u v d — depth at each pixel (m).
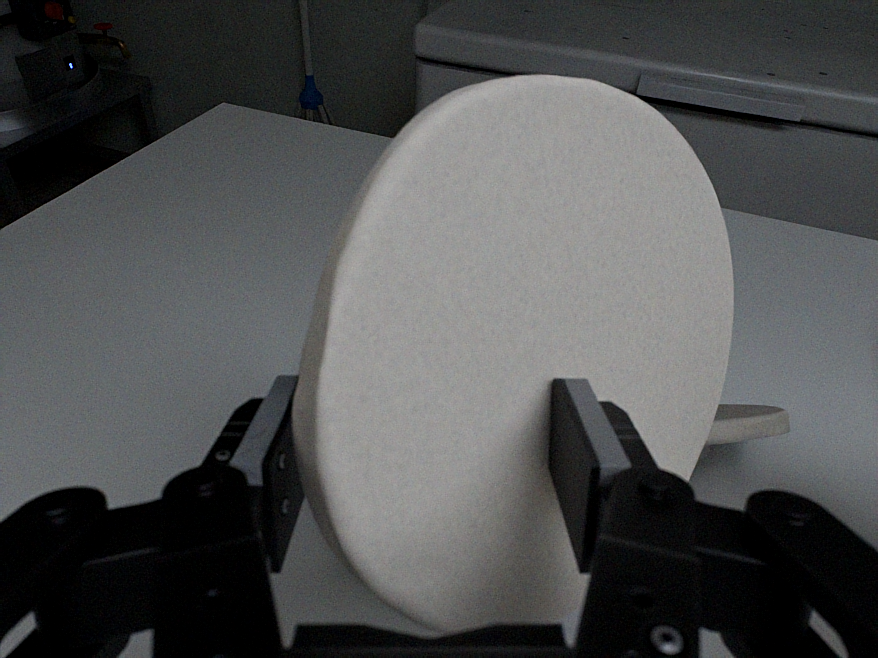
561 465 0.130
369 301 0.110
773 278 0.593
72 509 0.089
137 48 2.036
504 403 0.133
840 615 0.078
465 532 0.132
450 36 1.072
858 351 0.520
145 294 0.523
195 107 2.104
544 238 0.133
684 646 0.064
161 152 0.713
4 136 1.640
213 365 0.465
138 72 2.090
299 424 0.115
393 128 1.928
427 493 0.124
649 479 0.098
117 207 0.621
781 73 0.990
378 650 0.071
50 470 0.390
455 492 0.129
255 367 0.466
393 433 0.117
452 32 1.070
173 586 0.070
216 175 0.680
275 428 0.114
